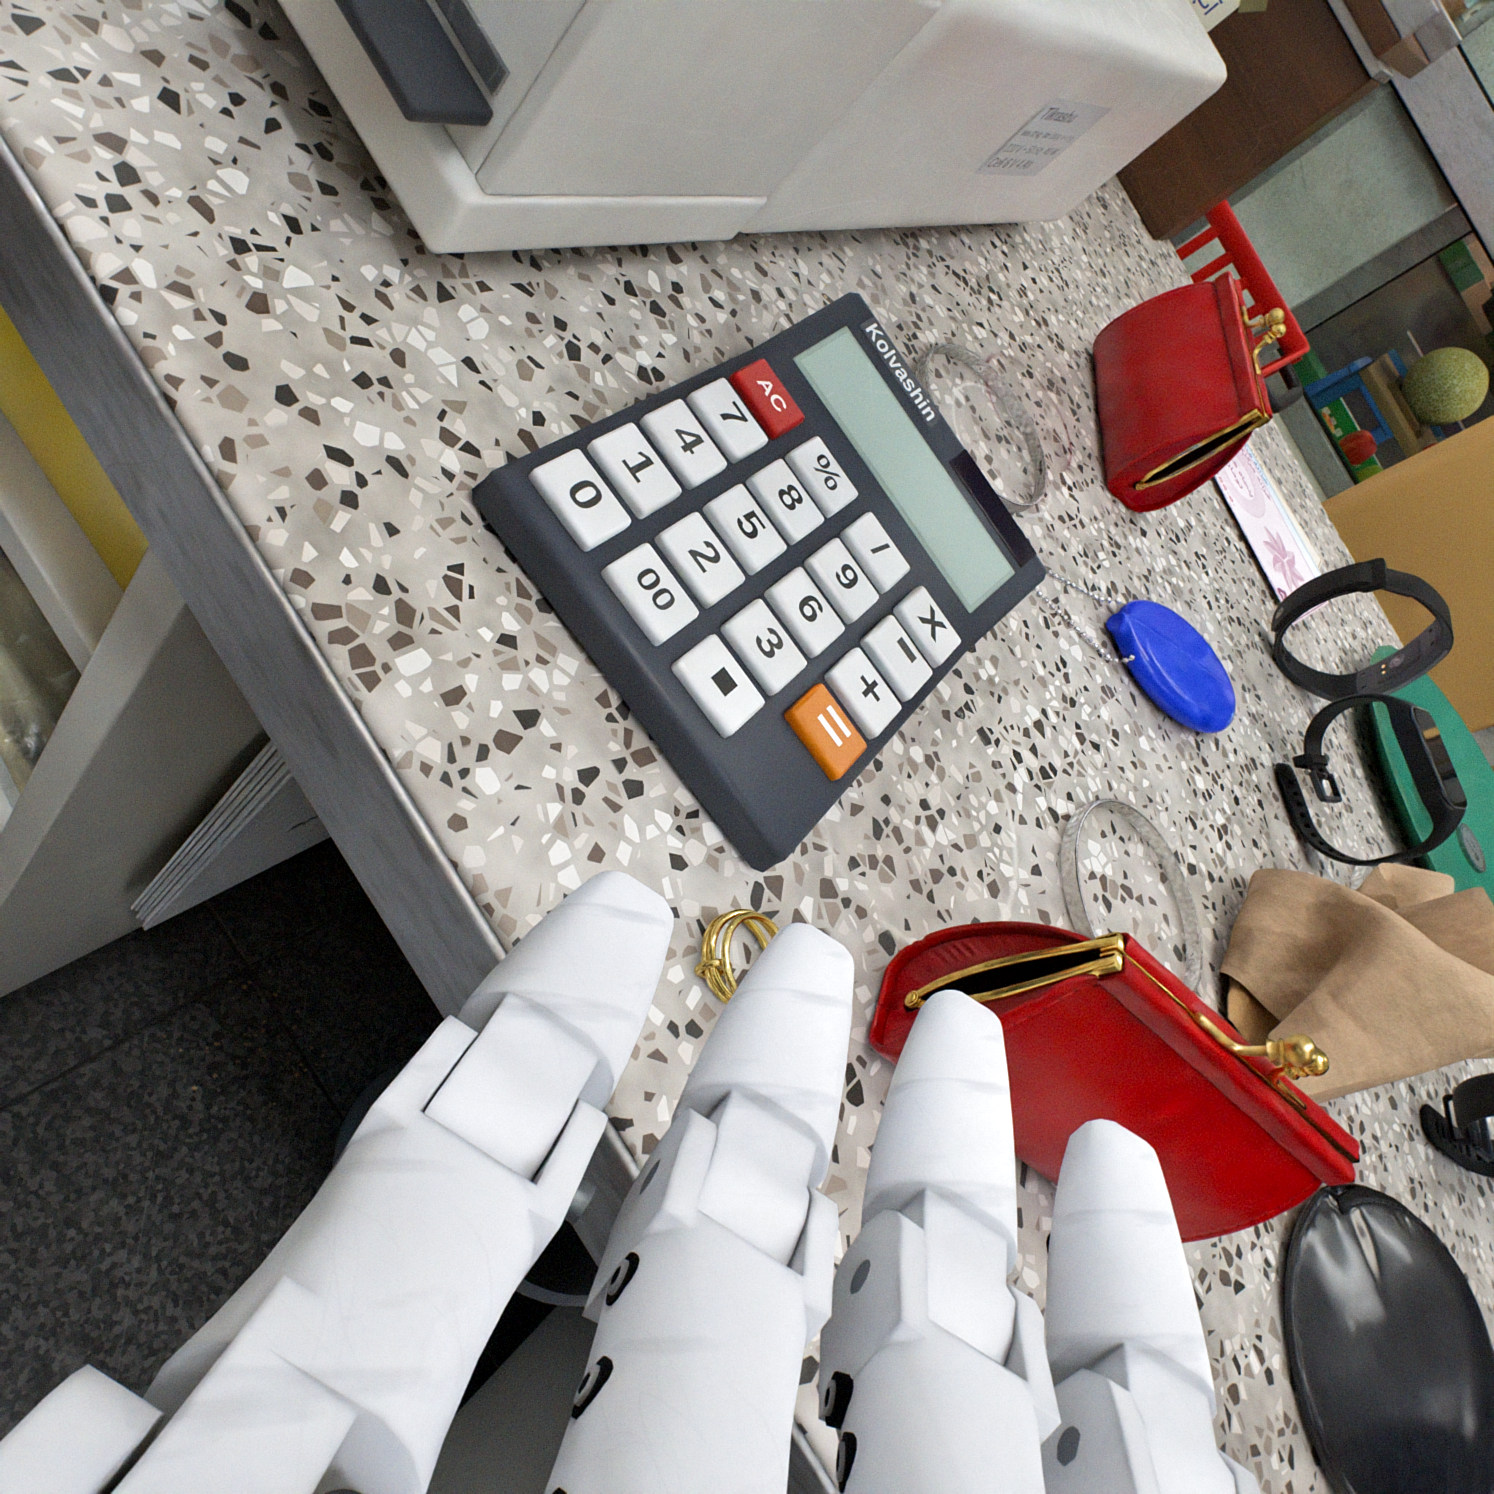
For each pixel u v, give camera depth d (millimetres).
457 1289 58
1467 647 826
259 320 207
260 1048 990
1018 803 318
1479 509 788
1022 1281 246
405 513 212
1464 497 791
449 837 193
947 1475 67
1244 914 363
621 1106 196
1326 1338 307
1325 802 440
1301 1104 224
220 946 1000
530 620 223
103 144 199
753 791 230
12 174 188
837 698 258
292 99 233
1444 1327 328
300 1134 986
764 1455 60
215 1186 927
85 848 468
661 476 241
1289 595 491
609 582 223
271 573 191
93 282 190
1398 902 385
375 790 196
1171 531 478
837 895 253
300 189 225
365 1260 56
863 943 253
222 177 213
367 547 204
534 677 218
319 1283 53
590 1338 886
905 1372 75
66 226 189
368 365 220
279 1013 1012
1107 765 361
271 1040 998
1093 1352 91
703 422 261
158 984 955
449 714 202
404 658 200
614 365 270
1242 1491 82
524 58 198
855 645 269
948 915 277
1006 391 407
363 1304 53
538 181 222
